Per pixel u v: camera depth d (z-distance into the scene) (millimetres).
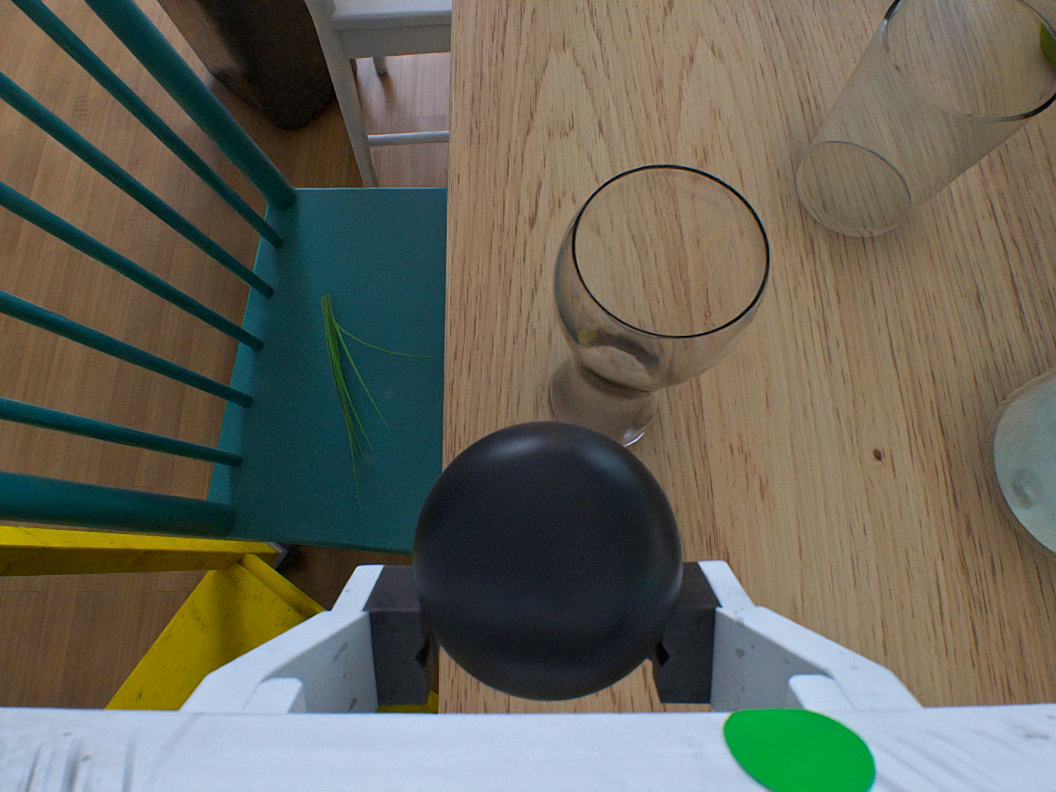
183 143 503
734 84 337
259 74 1082
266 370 606
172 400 1078
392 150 1229
